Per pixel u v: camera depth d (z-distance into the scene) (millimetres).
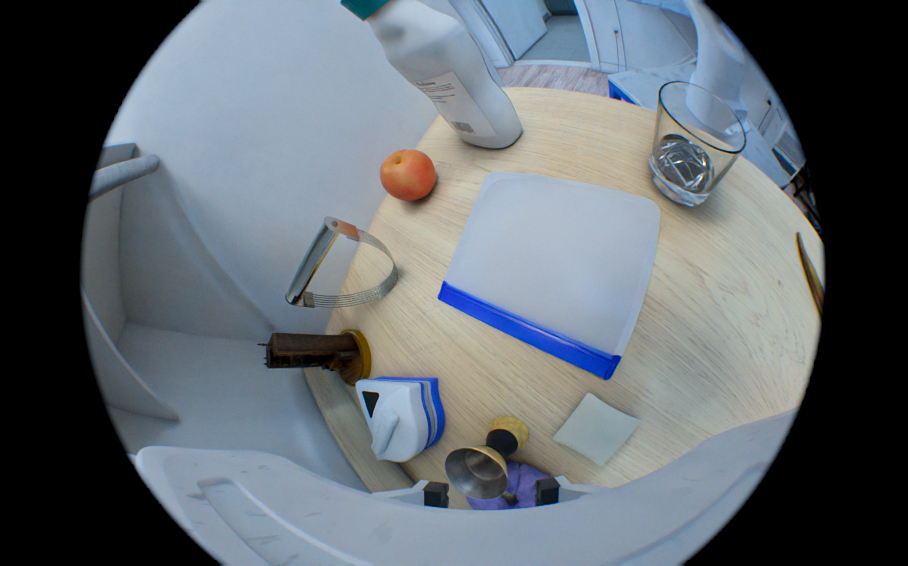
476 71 151
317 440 226
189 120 80
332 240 197
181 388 109
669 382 113
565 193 200
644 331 139
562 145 211
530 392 186
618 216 165
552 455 154
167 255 127
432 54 127
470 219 263
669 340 123
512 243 220
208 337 218
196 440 78
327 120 238
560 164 210
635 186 159
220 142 138
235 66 87
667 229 137
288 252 300
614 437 123
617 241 162
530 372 191
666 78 210
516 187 233
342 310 392
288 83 162
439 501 62
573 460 141
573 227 187
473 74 153
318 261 206
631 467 104
